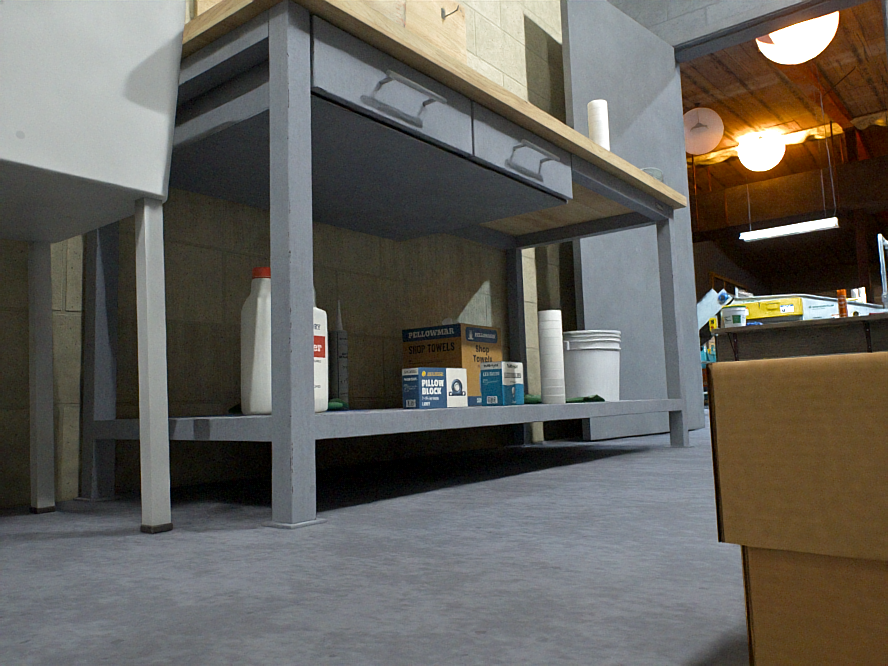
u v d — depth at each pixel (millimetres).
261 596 683
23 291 1469
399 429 1280
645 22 3922
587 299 2966
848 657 367
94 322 1511
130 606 663
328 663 500
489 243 2798
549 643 526
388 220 2043
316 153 1483
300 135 1155
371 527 1048
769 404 398
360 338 2241
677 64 3960
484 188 1766
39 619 631
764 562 398
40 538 1047
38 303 1342
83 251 1575
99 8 1033
